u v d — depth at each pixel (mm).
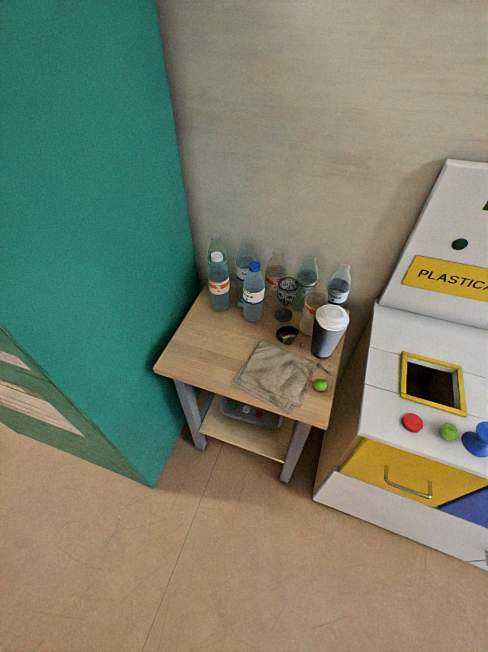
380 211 798
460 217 715
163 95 715
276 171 813
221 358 917
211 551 1231
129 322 816
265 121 738
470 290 832
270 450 1227
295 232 924
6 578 1187
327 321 790
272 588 1163
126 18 568
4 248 463
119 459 1052
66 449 1313
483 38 541
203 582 1174
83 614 1123
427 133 654
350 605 1137
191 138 827
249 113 737
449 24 542
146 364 965
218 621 1110
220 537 1259
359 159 729
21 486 1378
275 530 1273
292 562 1210
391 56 591
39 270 526
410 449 699
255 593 1155
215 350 935
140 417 1022
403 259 834
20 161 454
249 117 744
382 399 771
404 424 725
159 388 1102
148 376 998
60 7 456
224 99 734
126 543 1248
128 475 1263
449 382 954
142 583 1173
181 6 643
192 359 915
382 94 633
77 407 719
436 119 634
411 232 797
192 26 659
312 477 1397
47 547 1243
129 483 1382
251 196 888
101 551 1233
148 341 938
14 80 422
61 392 675
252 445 1239
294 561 1212
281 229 933
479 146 642
